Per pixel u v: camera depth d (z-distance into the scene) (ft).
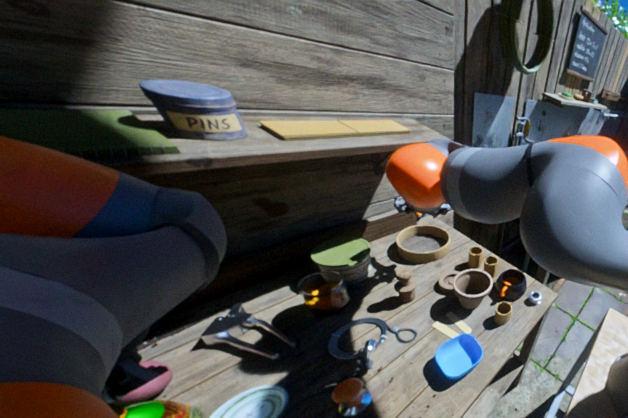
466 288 2.547
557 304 6.169
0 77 1.027
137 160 1.075
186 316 1.736
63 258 0.474
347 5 1.786
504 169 1.176
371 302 2.228
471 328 2.330
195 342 1.644
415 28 2.219
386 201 2.789
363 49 1.980
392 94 2.317
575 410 1.962
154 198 0.749
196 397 1.456
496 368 2.115
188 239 0.710
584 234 0.892
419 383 1.856
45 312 0.403
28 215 0.572
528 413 4.092
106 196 0.672
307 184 2.091
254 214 1.897
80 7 1.088
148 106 1.335
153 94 1.153
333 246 2.223
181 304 1.722
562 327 5.672
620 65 7.617
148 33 1.238
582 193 0.896
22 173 0.581
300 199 2.099
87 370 0.403
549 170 0.972
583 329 5.811
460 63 3.050
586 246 0.901
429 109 2.701
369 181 2.520
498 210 1.256
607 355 2.455
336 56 1.865
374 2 1.902
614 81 7.844
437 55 2.497
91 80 1.178
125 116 1.212
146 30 1.231
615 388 2.109
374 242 2.772
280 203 1.998
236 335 1.718
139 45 1.234
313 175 2.096
